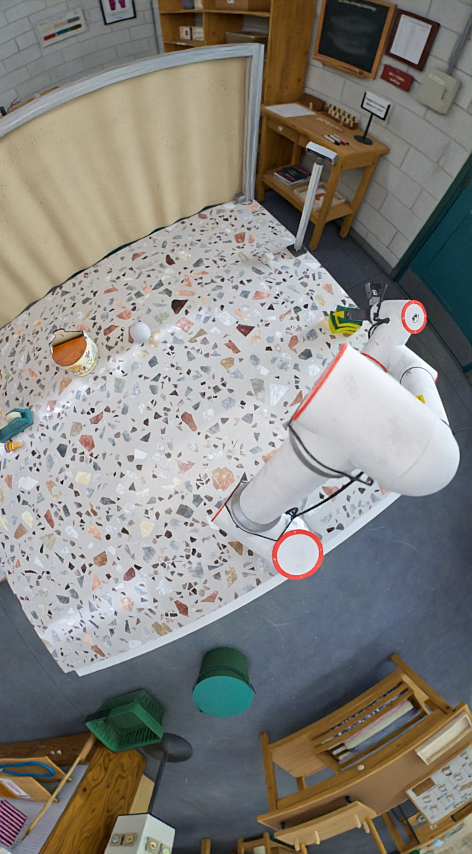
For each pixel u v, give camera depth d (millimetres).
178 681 1439
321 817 523
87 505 847
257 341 954
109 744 1081
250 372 933
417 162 1130
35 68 1177
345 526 839
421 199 1305
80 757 918
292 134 1328
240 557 822
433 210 1290
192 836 951
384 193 1507
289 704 1399
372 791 607
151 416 904
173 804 1107
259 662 1476
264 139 1531
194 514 847
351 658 1468
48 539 821
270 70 1045
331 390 305
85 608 778
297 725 1353
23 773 687
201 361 939
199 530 837
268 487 487
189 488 862
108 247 1011
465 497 1674
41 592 782
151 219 1002
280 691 1425
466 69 432
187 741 1317
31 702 1321
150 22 1228
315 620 1534
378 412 297
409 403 302
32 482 857
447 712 767
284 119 1236
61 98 369
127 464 874
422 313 592
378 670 1438
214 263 1019
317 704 1393
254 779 1215
